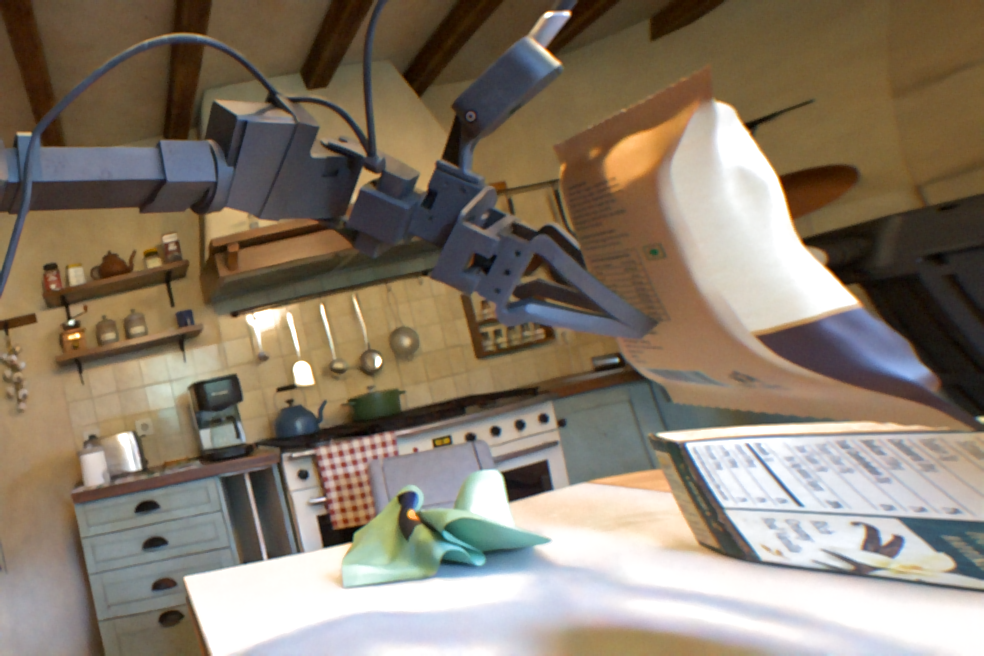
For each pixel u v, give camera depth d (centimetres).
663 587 38.5
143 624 228.9
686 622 34.4
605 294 30.4
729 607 36.2
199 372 289.2
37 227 300.0
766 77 279.6
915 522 40.1
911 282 178.8
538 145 283.8
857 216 273.4
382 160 36.1
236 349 288.6
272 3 207.2
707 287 28.4
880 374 27.8
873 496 40.3
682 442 42.2
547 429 216.9
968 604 38.8
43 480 292.9
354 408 262.0
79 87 32.1
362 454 214.6
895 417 28.6
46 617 289.2
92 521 233.2
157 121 283.2
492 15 237.4
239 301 289.7
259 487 265.0
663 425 218.3
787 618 35.5
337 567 61.4
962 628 36.4
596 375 221.5
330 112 253.1
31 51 196.0
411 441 220.8
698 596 37.3
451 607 43.1
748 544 41.7
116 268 278.5
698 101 27.2
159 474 231.4
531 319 32.3
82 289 274.8
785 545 41.2
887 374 27.7
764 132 278.1
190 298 292.5
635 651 31.6
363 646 40.8
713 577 39.8
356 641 42.0
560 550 47.9
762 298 28.0
